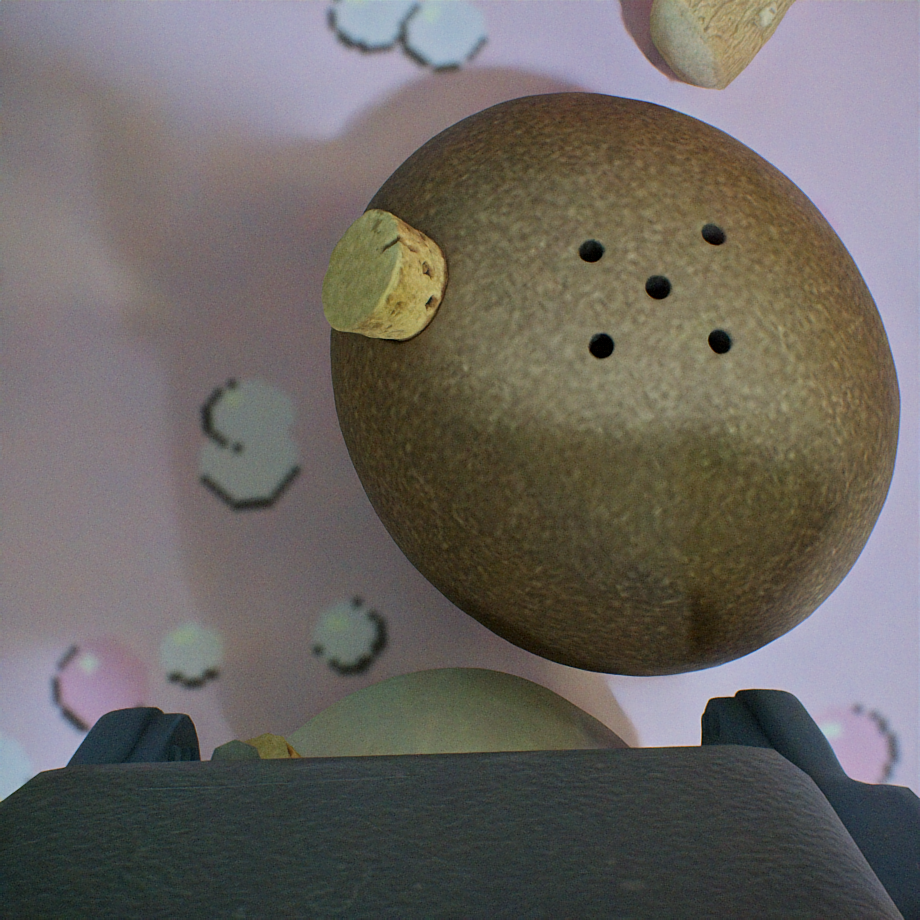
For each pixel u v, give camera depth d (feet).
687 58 0.528
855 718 0.556
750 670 0.560
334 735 0.441
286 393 0.586
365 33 0.590
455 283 0.389
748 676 0.560
